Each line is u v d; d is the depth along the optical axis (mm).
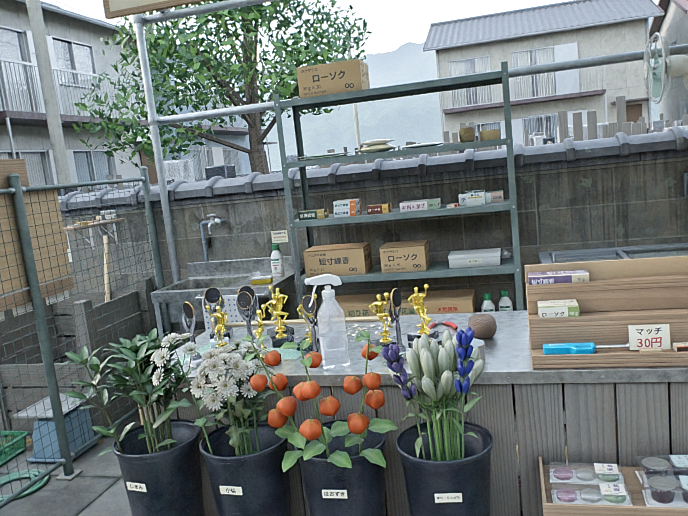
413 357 1464
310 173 3749
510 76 3341
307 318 1790
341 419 1714
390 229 3721
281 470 1604
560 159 3354
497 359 1665
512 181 3099
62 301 4248
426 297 3447
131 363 1581
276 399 1752
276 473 1587
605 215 3413
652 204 3346
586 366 1533
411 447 1585
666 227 3349
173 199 3948
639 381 1493
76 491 3007
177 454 1631
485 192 3365
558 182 3442
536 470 1603
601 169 3377
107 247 4130
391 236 3727
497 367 1605
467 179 3555
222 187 3864
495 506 1648
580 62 3238
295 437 1453
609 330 1592
